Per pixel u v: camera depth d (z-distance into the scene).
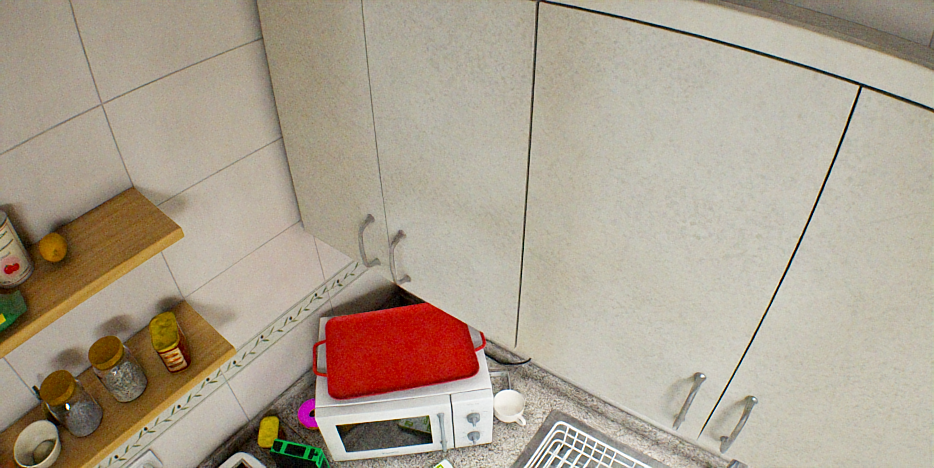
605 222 0.768
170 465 1.201
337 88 0.982
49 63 0.704
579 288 0.868
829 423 0.691
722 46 0.545
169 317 0.960
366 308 1.750
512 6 0.678
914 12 0.630
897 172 0.487
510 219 0.883
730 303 0.704
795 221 0.590
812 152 0.539
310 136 1.122
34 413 0.818
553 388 1.610
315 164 1.166
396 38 0.828
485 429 1.391
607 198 0.745
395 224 1.091
